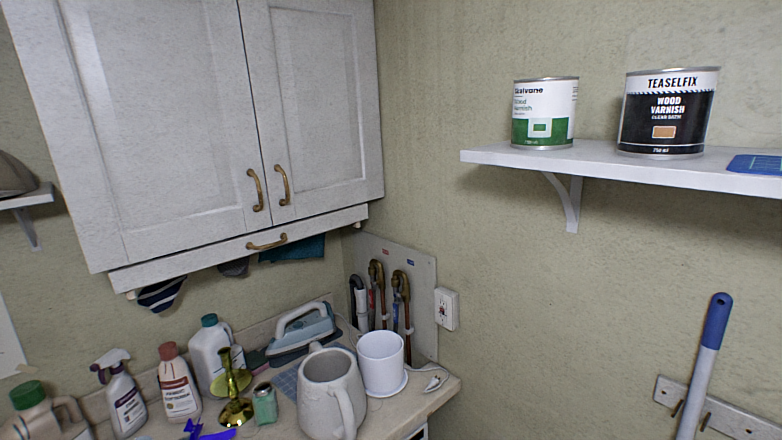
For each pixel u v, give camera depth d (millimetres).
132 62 766
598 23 691
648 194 697
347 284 1646
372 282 1344
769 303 606
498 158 646
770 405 637
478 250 1038
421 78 1043
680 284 694
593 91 725
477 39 885
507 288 995
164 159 838
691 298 686
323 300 1578
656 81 502
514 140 686
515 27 810
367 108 1164
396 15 1056
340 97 1096
